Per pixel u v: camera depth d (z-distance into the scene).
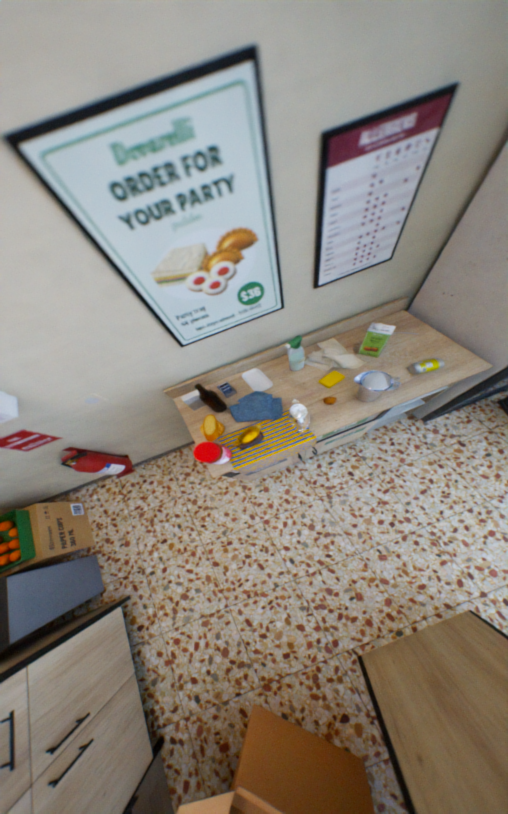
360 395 1.001
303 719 1.218
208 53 0.388
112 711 1.132
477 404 1.819
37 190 0.453
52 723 0.945
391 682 1.067
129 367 0.960
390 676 1.098
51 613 1.294
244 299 0.845
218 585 1.551
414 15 0.428
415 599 1.360
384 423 1.756
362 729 1.170
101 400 1.072
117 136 0.422
